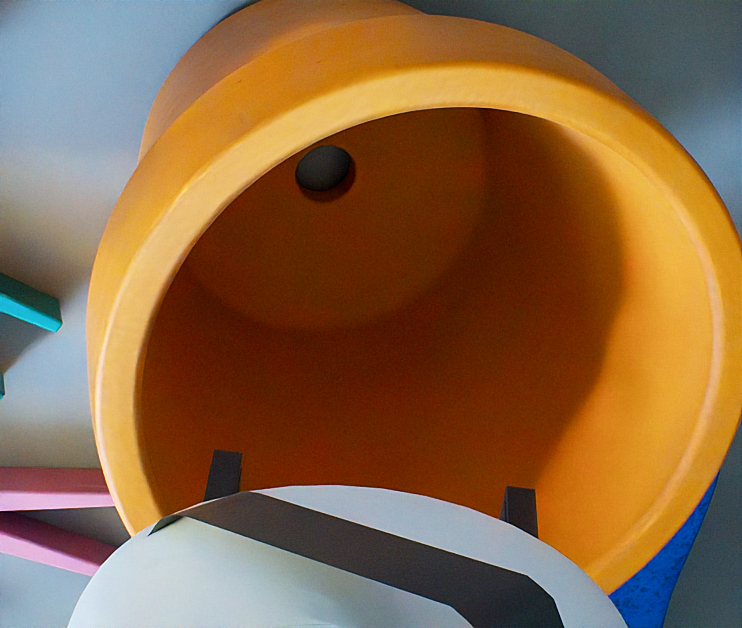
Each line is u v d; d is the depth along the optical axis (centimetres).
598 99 30.6
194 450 34.9
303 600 22.5
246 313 40.8
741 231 43.7
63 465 42.6
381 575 21.4
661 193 31.7
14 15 38.1
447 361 39.7
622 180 33.6
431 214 41.0
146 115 39.6
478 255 40.7
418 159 40.4
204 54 37.3
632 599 44.0
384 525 24.0
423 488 37.3
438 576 21.2
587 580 25.1
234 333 39.9
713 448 33.8
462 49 30.4
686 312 33.7
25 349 41.2
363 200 40.6
